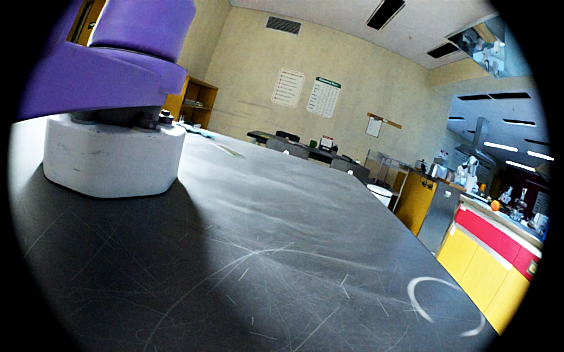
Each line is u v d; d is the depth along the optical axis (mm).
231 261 133
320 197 325
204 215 178
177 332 72
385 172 4071
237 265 131
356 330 99
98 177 134
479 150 4294
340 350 84
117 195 148
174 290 95
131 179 155
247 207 219
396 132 3927
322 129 4001
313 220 236
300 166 518
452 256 1412
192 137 480
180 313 83
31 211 84
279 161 501
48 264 64
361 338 94
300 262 154
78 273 73
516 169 6945
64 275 66
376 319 110
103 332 54
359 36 3583
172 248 125
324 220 244
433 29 2263
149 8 133
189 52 3021
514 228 859
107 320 61
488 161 4376
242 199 235
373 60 3713
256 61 3840
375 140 3979
